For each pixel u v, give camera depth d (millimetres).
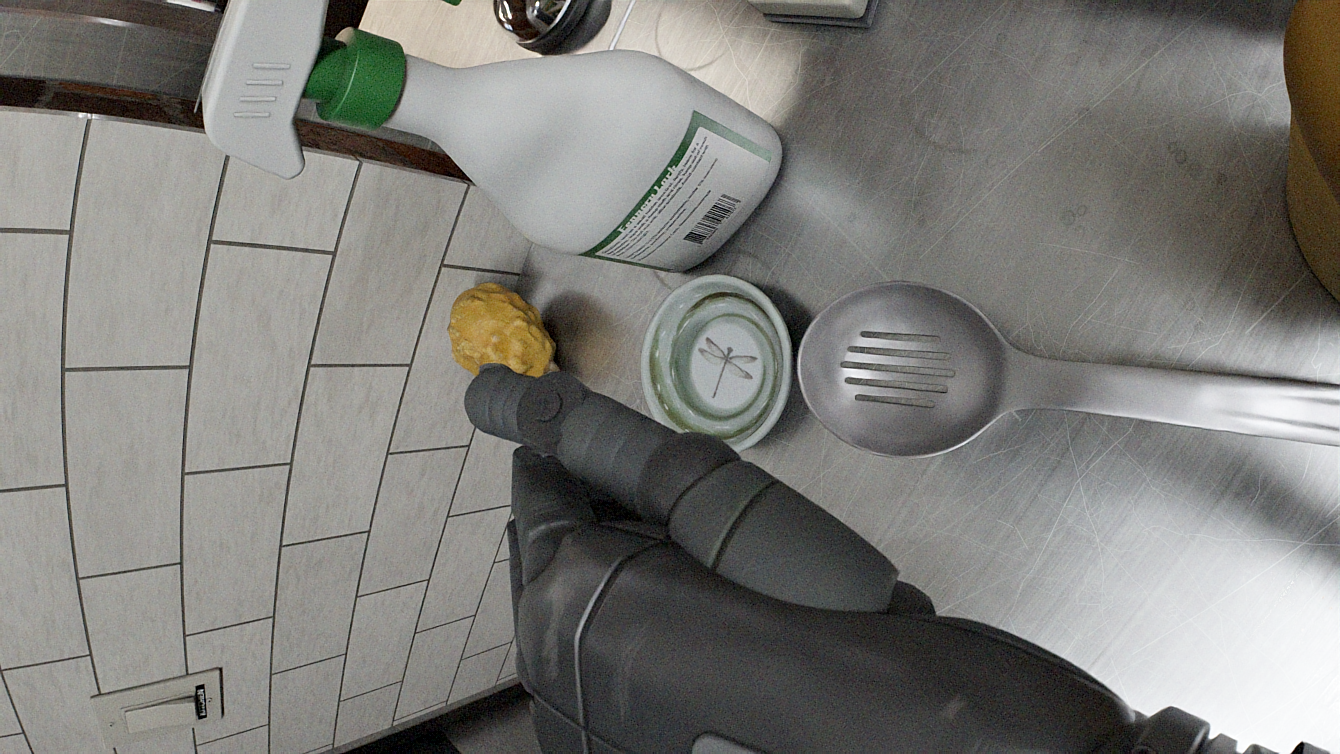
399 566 544
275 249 323
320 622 501
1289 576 218
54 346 240
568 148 251
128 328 273
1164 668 249
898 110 309
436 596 607
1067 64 261
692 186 304
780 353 337
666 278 394
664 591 101
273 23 147
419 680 660
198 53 234
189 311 299
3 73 157
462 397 500
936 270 304
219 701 440
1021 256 281
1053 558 278
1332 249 169
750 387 354
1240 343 229
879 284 287
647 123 259
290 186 310
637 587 102
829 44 327
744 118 309
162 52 220
